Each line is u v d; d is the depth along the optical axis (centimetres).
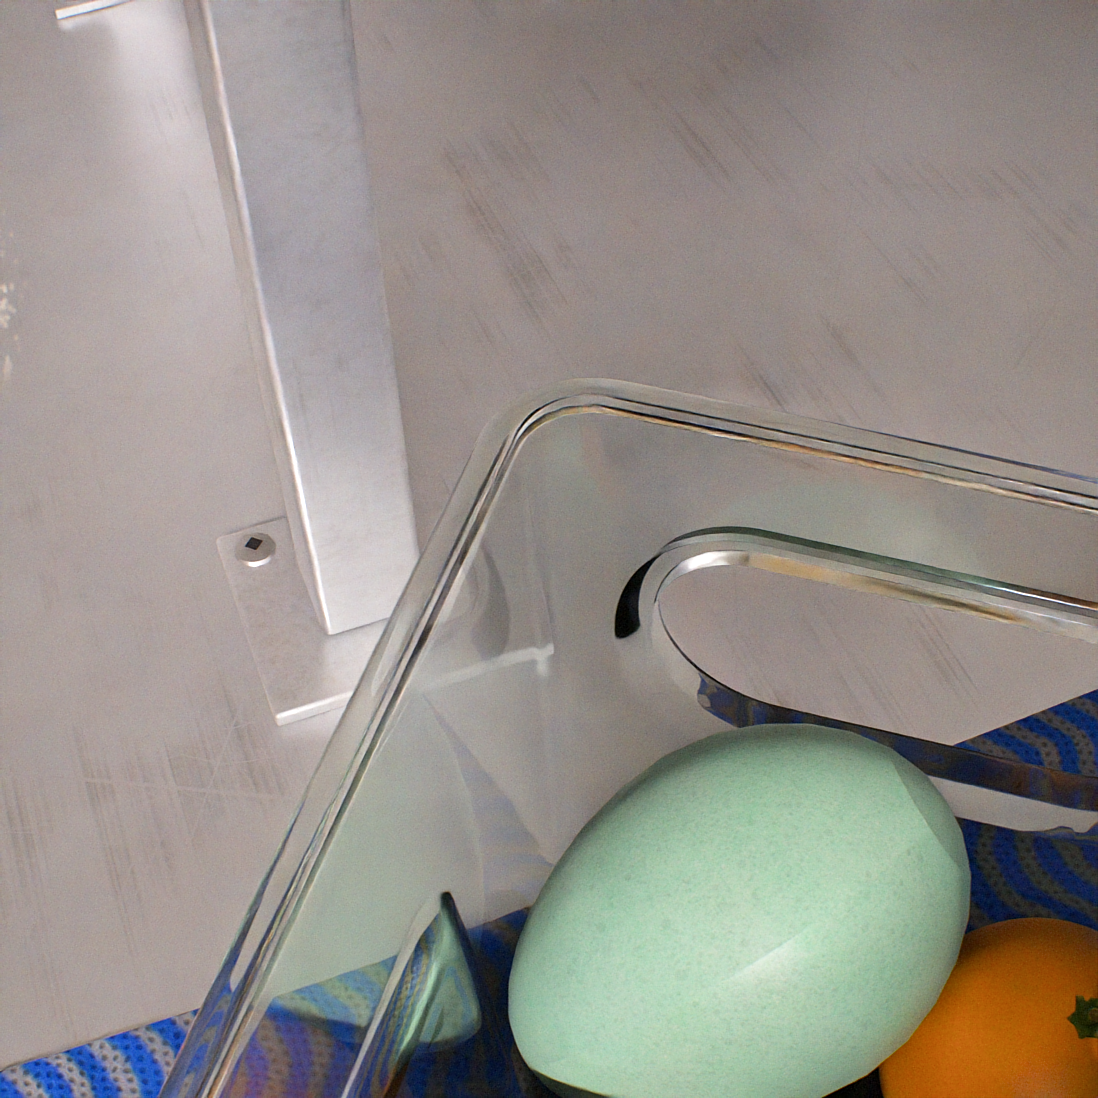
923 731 34.0
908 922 22.7
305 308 28.8
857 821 22.9
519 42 52.5
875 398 40.7
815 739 24.2
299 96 25.6
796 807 23.0
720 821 23.1
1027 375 41.2
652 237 45.2
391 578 34.9
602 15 53.5
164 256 45.4
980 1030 23.7
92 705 35.0
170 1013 30.1
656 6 53.8
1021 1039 23.4
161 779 33.7
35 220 46.9
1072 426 39.9
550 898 24.8
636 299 43.5
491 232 45.6
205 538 38.2
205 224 46.4
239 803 33.3
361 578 34.5
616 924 23.3
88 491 39.4
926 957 23.0
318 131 26.3
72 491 39.4
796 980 22.3
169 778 33.7
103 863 32.4
